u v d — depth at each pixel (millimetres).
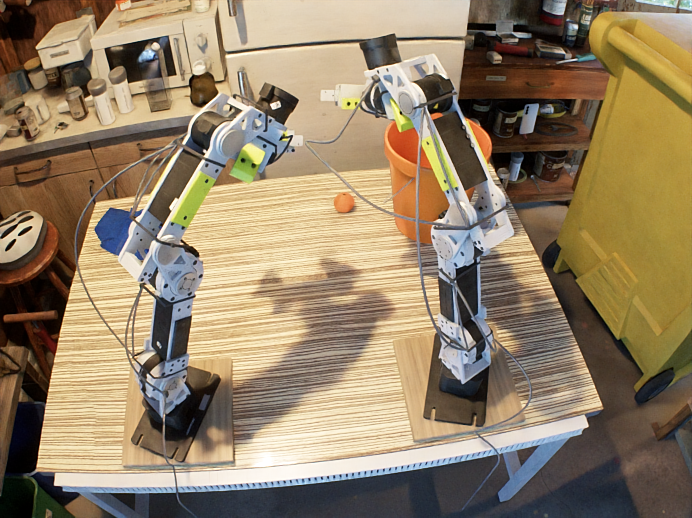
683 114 1272
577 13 2032
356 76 1428
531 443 991
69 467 915
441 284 873
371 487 1666
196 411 993
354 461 956
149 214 734
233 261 1301
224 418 995
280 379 1076
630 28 1333
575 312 2151
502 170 2428
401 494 1647
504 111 2148
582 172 1839
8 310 1970
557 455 1714
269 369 1092
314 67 1387
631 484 1605
